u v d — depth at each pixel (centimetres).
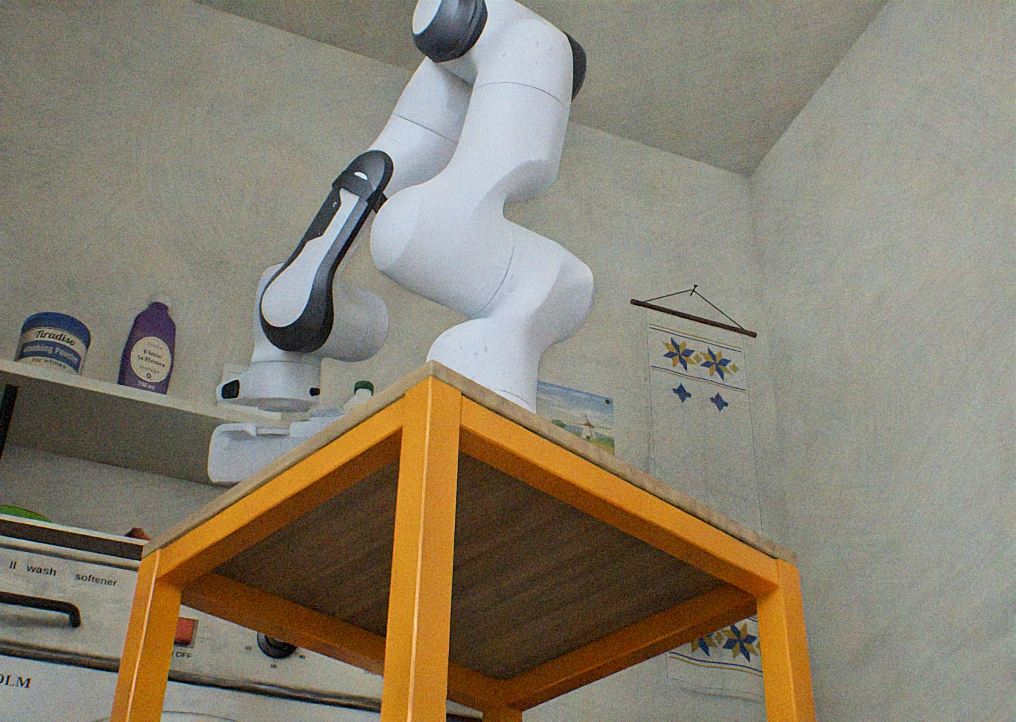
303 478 112.6
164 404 208.6
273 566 128.6
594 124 315.0
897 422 248.1
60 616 140.5
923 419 241.1
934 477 234.2
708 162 325.2
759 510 271.3
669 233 306.9
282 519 116.1
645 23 292.3
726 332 295.6
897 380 251.4
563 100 155.3
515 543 126.0
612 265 293.9
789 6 289.4
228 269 252.1
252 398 176.7
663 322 289.4
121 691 118.8
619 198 306.5
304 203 268.2
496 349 137.2
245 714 143.4
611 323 284.3
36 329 213.0
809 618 258.9
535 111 151.9
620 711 235.0
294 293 165.8
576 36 294.7
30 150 248.6
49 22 266.9
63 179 248.1
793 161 310.2
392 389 108.4
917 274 253.8
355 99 289.6
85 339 217.1
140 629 121.2
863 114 286.5
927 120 263.4
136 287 241.9
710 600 132.8
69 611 138.0
